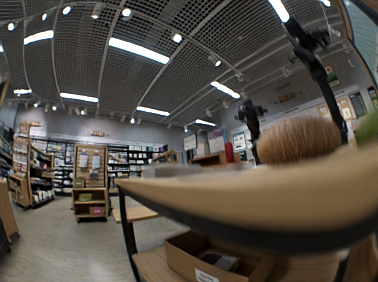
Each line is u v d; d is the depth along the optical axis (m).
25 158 1.025
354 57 1.641
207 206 0.113
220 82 4.180
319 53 2.499
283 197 0.066
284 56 2.947
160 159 3.987
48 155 2.425
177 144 7.457
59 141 3.515
